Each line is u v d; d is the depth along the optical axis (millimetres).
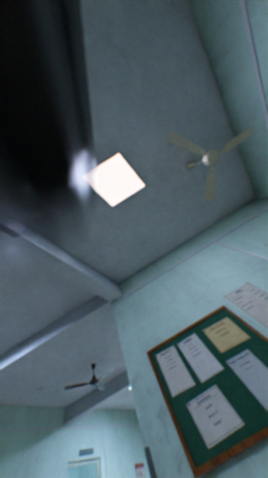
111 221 1984
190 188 2066
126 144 1638
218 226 2338
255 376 897
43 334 2378
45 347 2265
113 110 1481
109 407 4634
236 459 724
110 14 1208
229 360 1014
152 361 1253
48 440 3217
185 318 1421
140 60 1372
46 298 2258
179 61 1445
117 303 2105
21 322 2337
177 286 1789
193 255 2092
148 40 1328
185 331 1311
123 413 4893
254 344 1014
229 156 2005
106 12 1198
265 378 871
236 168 2111
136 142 1654
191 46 1419
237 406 843
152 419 986
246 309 1217
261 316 1128
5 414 3077
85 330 2796
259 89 1397
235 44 1291
